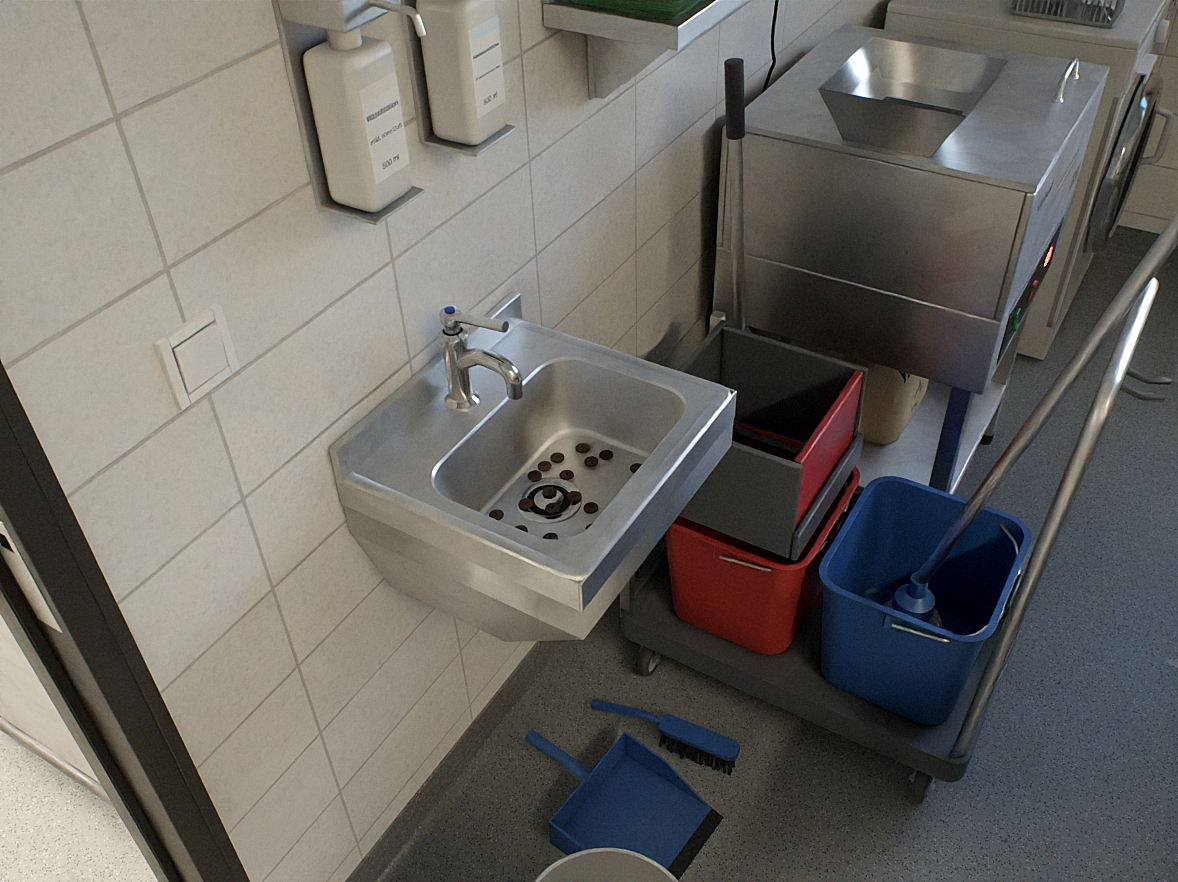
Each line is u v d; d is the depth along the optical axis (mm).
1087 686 2051
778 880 1782
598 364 1498
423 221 1332
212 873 1367
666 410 1470
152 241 991
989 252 1771
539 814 1888
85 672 1091
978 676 1922
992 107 1893
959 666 1710
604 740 1998
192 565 1174
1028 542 1798
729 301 2117
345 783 1605
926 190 1767
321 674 1458
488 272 1496
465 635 1788
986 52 2084
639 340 2016
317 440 1290
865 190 1825
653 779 1928
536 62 1433
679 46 1332
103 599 1063
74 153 895
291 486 1276
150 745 1190
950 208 1763
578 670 2122
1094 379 2765
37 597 1027
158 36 928
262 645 1326
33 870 1842
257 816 1434
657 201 1891
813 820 1861
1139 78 2545
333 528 1375
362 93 1051
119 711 1132
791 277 2007
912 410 2369
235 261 1087
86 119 895
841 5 2381
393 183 1135
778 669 1949
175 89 960
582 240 1700
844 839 1832
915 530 1962
